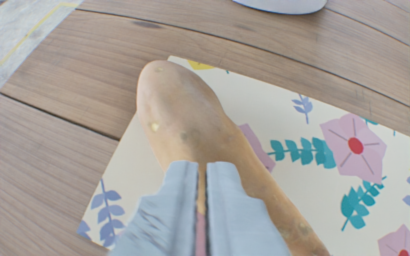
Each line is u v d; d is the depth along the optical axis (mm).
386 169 186
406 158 193
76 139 178
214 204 57
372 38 287
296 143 190
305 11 282
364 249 152
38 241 138
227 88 210
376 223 162
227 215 51
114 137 184
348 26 292
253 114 200
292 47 252
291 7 271
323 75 236
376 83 241
